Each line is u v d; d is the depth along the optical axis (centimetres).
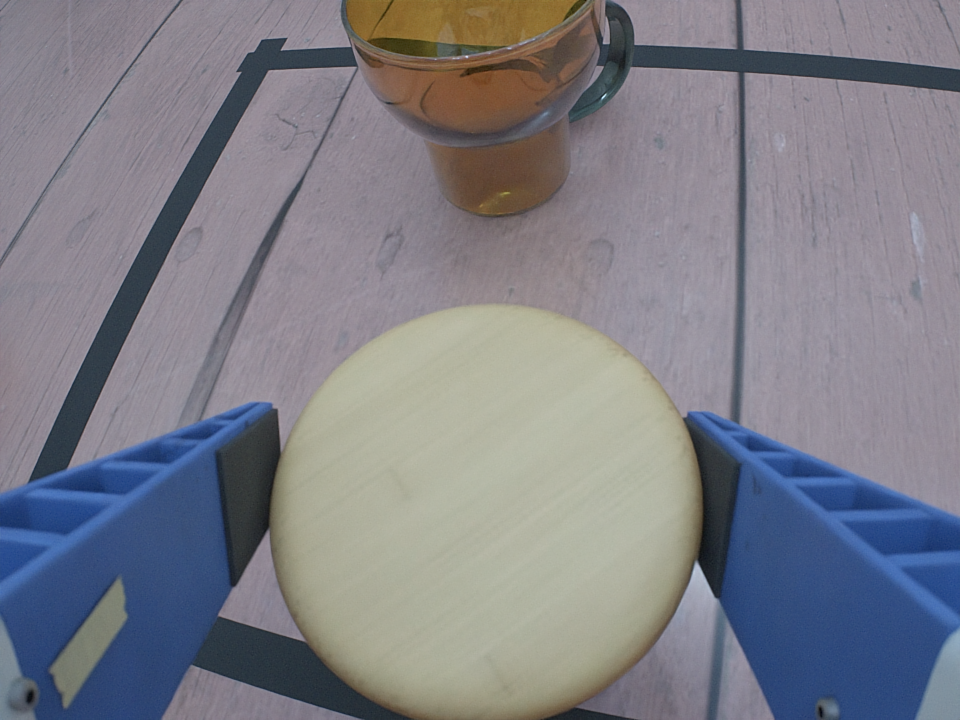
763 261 24.1
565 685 8.4
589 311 24.2
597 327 23.8
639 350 23.1
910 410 20.5
